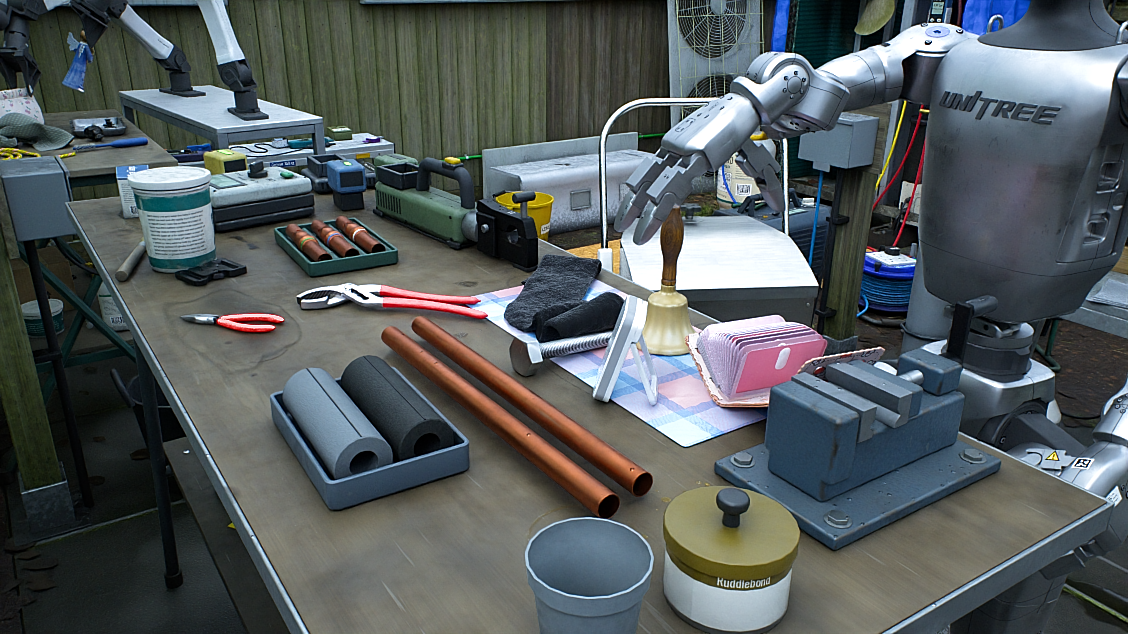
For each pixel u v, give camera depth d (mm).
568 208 4201
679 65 4664
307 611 587
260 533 666
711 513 592
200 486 1625
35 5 2455
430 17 4043
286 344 995
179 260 1211
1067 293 950
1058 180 871
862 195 2581
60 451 2320
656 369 935
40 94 3310
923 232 1032
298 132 2511
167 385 900
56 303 2284
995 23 3608
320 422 734
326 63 3851
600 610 477
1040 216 892
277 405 798
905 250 3970
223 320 1038
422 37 4057
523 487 725
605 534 542
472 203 1319
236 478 737
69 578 1848
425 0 3934
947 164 969
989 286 957
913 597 604
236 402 864
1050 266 905
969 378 1012
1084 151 852
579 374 923
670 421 829
